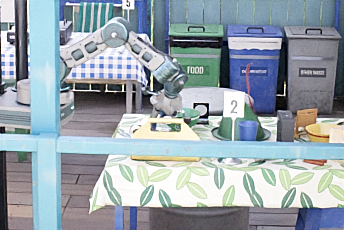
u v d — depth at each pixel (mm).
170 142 2836
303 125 3677
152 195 3345
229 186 3317
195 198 3331
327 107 6833
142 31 6910
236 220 4267
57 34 2905
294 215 4884
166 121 3371
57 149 2863
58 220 2924
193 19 7397
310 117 3679
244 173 3307
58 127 2959
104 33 3351
